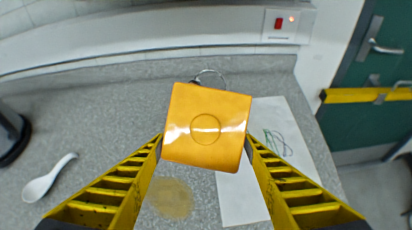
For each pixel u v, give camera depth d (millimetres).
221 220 339
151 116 501
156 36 455
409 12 445
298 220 78
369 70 642
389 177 1208
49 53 455
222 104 142
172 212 351
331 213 77
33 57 456
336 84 651
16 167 404
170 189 380
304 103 512
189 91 144
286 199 88
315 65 594
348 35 506
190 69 577
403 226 950
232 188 378
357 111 828
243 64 570
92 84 595
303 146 429
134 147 444
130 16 411
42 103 553
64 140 459
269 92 541
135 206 91
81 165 414
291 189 100
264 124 473
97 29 425
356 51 581
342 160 1225
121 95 555
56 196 364
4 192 357
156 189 381
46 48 443
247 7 409
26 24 421
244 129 142
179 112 143
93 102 543
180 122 143
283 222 76
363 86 701
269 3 413
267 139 446
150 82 585
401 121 924
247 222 334
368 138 1033
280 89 548
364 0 418
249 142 149
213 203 360
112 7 430
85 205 76
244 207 352
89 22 409
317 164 398
